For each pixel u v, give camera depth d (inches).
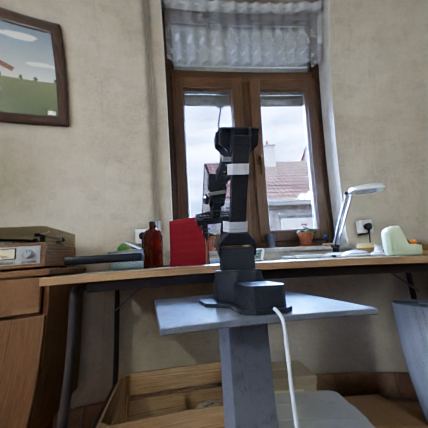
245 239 29.31
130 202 66.14
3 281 44.74
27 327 44.25
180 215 71.56
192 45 75.03
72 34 70.06
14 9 69.07
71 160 65.84
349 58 78.90
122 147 67.77
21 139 65.18
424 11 82.35
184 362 62.73
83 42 70.15
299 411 45.32
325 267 41.09
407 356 55.64
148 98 70.33
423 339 52.84
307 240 70.60
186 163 73.88
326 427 41.87
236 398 26.20
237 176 27.55
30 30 68.60
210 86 77.66
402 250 43.85
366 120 77.07
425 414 55.23
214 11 77.78
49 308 46.06
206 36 75.98
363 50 79.63
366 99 77.91
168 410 51.43
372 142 76.39
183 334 63.49
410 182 75.99
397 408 56.28
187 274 35.39
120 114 68.85
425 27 81.95
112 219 65.08
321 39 79.95
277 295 22.73
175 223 50.61
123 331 62.05
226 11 78.85
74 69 68.96
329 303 26.13
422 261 39.56
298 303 26.71
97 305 62.13
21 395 43.19
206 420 37.83
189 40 76.02
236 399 26.19
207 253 47.43
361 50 79.57
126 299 58.51
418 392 55.16
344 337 68.04
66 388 33.84
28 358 43.77
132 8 72.93
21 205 63.18
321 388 65.43
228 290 27.59
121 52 71.06
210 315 22.90
